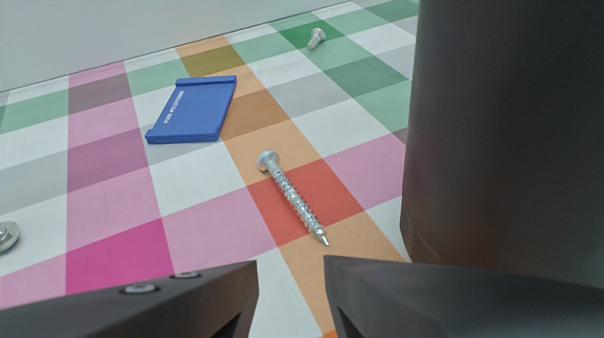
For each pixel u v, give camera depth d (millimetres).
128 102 262
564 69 68
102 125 244
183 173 202
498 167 87
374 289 54
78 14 283
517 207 90
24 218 188
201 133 216
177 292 59
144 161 212
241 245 163
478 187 94
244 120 233
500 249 100
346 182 185
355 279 66
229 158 207
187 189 192
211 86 259
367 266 74
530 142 79
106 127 242
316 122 224
